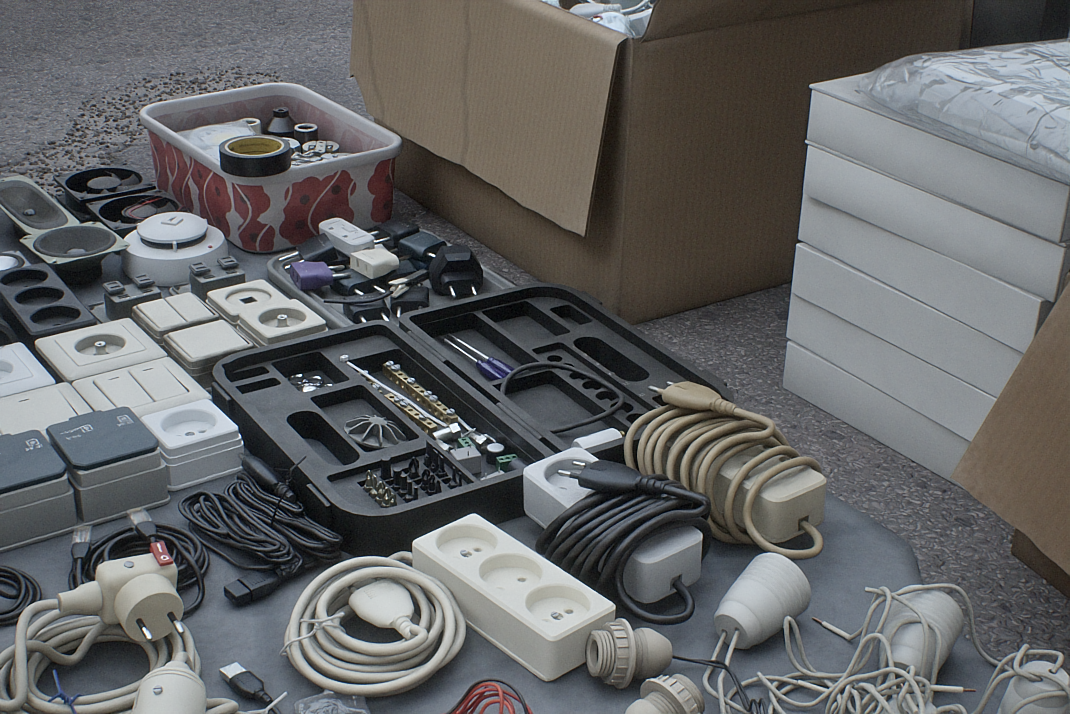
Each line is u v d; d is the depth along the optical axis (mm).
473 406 1168
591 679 926
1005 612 1001
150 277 1346
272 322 1294
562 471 1008
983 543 1073
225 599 987
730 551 1051
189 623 963
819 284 1204
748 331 1364
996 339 1069
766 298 1428
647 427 1087
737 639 937
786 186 1405
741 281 1421
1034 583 1031
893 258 1136
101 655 933
